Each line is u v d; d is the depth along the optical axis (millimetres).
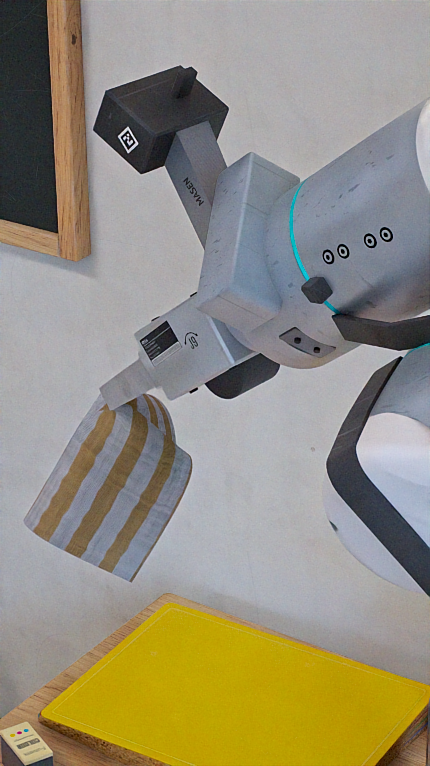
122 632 1796
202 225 1111
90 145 1743
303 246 1010
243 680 1680
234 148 1647
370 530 920
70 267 1816
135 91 1105
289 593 1810
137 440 1250
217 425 1782
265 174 1059
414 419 908
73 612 2004
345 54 1544
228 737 1603
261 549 1810
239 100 1624
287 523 1778
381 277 984
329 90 1567
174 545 1877
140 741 1600
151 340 1142
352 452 908
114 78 1696
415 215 946
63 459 1264
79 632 2011
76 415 1888
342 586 1767
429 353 951
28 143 1763
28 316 1875
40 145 1756
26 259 1846
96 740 1609
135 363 1189
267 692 1662
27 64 1727
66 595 2000
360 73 1543
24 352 1898
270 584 1820
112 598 1960
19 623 2064
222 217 1057
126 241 1761
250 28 1589
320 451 1720
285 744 1593
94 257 1793
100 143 1735
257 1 1575
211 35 1616
